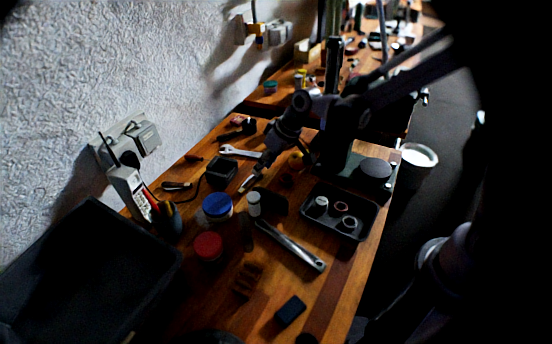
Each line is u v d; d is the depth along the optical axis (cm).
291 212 65.5
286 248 57.3
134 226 54.7
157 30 68.1
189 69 87.6
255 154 84.7
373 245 54.6
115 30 56.7
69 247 62.8
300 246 56.5
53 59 47.4
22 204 56.4
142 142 71.1
